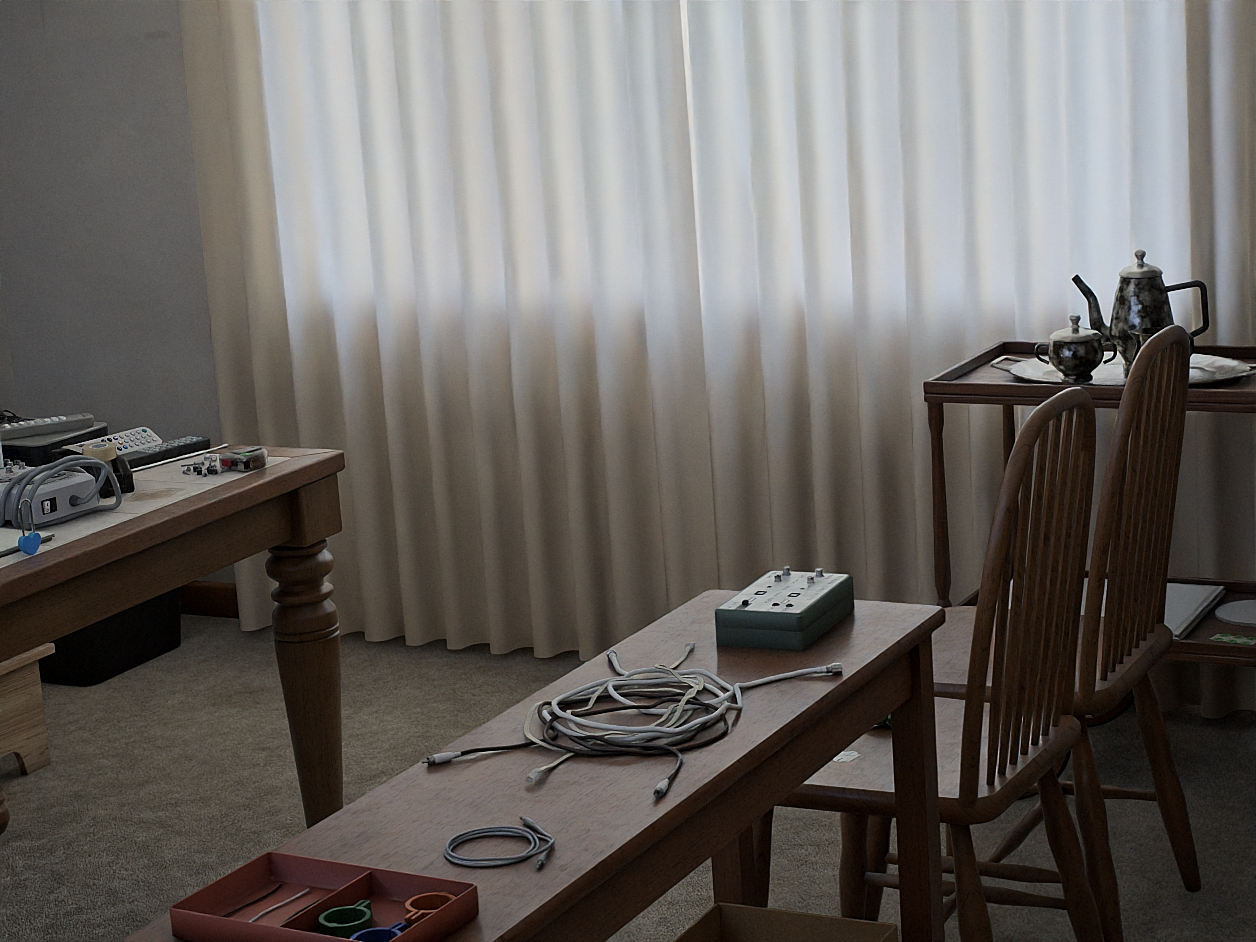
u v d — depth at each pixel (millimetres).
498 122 5382
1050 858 4351
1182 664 5010
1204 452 4828
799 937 3307
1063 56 4805
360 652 5838
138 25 5949
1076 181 4835
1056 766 4561
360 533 5800
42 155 6168
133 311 6145
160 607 5896
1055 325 4986
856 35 4971
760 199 5144
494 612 5665
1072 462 3477
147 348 6150
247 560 5975
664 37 5198
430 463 5746
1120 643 3865
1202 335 4779
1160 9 4723
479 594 5755
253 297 5786
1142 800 4587
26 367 6342
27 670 5129
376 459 5778
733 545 5364
